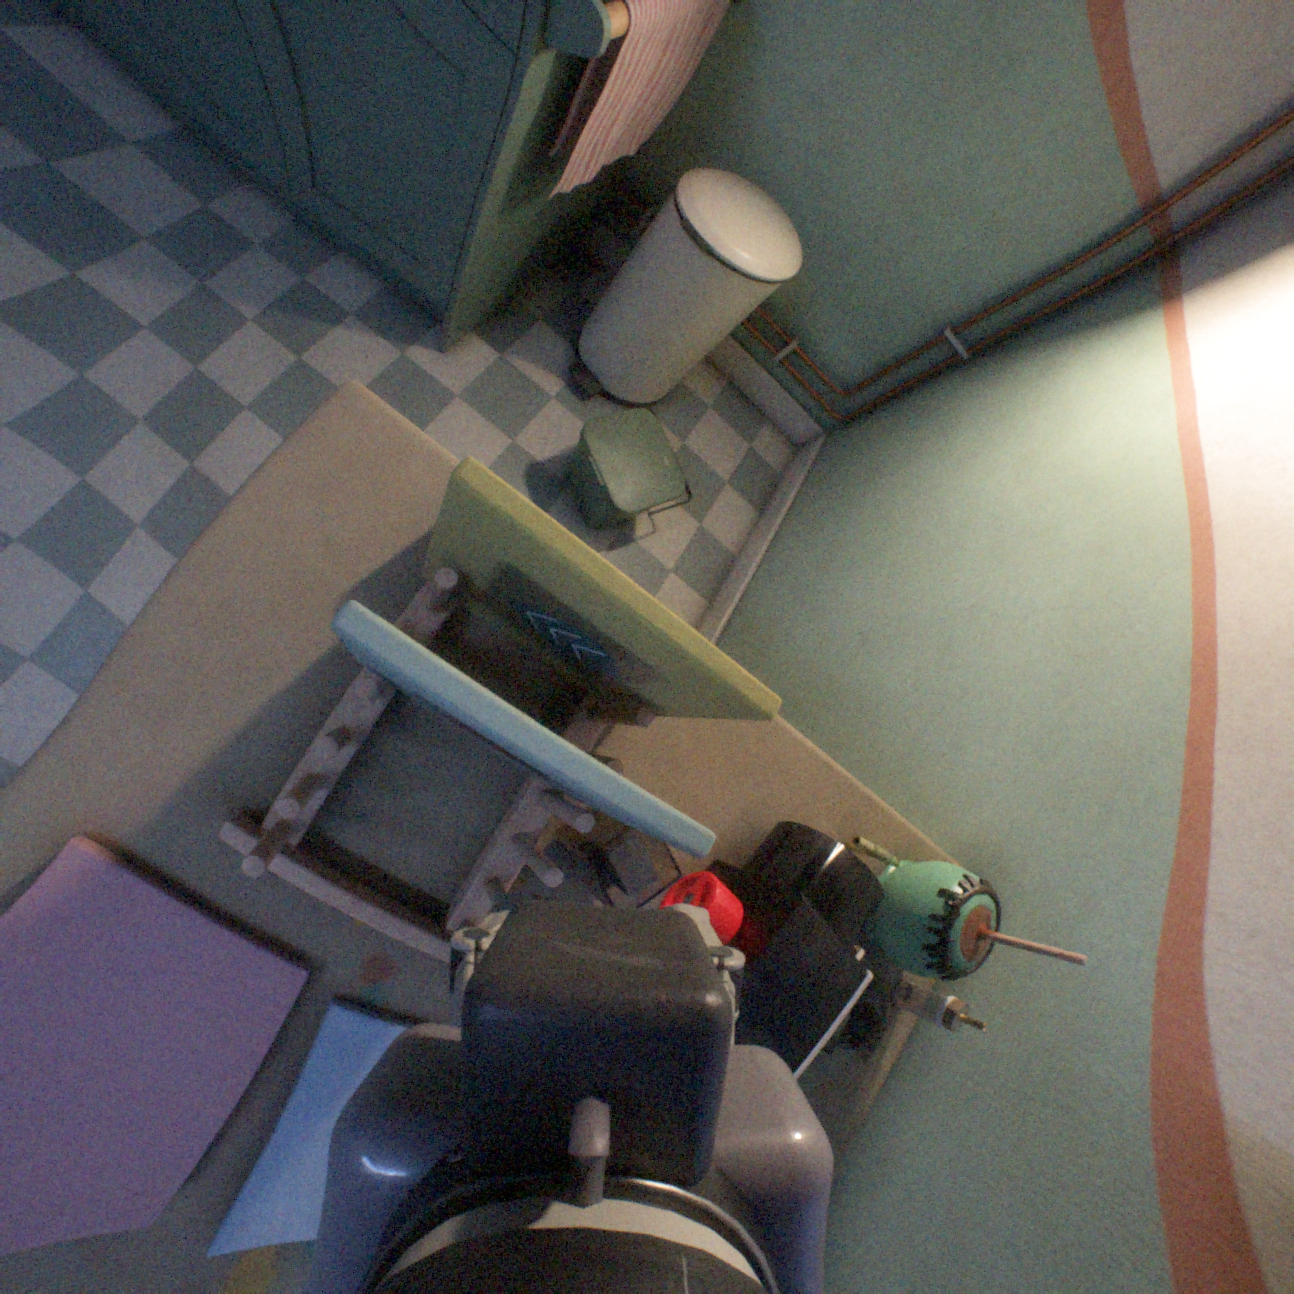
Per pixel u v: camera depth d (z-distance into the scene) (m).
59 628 0.734
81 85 0.825
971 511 0.771
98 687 0.177
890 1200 0.293
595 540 1.259
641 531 1.317
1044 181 0.677
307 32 0.571
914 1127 0.318
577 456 1.127
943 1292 0.254
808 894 0.249
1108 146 0.615
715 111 0.852
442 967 0.231
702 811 0.305
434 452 0.258
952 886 0.314
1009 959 0.359
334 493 0.234
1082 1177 0.240
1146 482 0.497
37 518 0.729
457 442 1.134
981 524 0.734
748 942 0.231
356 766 0.227
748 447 1.507
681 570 1.356
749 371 1.440
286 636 0.219
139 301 0.827
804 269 1.103
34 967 0.149
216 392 0.901
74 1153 0.150
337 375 1.023
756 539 1.399
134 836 0.177
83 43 0.837
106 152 0.824
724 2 0.590
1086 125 0.610
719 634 1.242
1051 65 0.588
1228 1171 0.217
